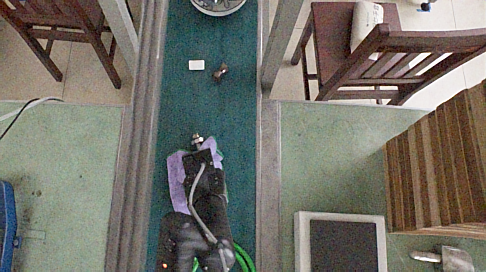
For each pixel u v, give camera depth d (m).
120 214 0.226
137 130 0.249
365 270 0.831
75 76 1.916
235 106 1.038
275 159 0.990
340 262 0.838
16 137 1.032
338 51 1.410
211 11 1.062
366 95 1.393
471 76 1.851
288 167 0.984
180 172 0.935
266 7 1.202
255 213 0.957
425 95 1.828
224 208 0.694
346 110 1.024
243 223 0.946
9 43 1.991
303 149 0.997
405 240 0.920
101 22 1.536
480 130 0.603
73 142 1.023
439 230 0.776
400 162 0.880
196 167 0.690
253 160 0.992
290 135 1.009
